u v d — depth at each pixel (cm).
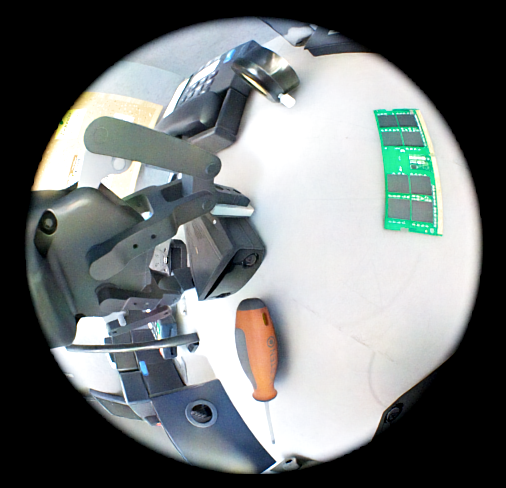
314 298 8.4
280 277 10.2
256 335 8.4
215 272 9.5
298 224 9.5
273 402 9.4
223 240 9.3
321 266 8.3
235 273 10.2
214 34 11.7
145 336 30.5
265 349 8.2
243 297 12.6
